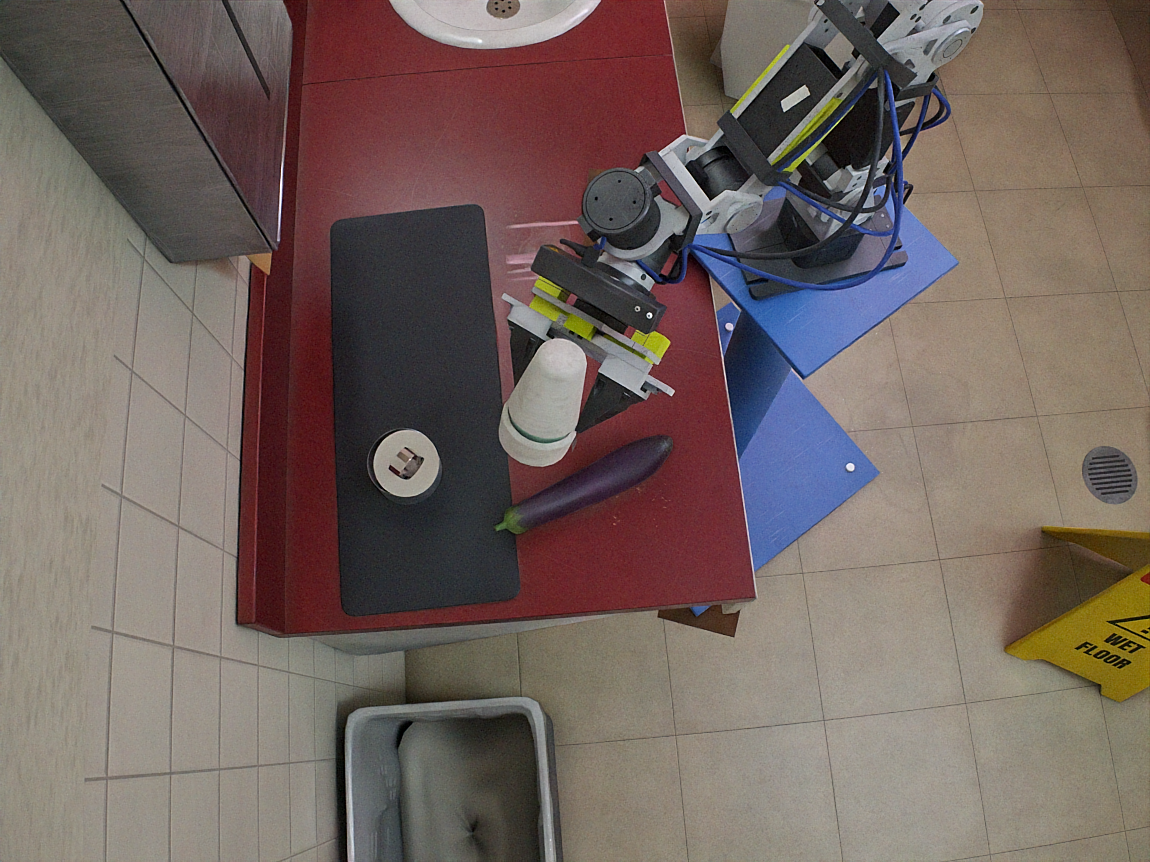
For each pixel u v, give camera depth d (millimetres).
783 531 1848
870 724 1732
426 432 1053
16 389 541
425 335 1094
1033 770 1693
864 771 1703
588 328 825
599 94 1214
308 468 1044
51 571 565
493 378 1074
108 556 645
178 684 743
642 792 1699
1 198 533
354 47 1250
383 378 1076
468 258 1128
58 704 555
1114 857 1631
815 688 1758
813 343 1048
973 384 1965
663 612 1810
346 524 1018
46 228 587
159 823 676
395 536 1013
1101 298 2033
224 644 857
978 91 2234
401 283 1118
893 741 1720
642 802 1693
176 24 580
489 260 1130
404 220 1148
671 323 1098
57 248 601
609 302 774
